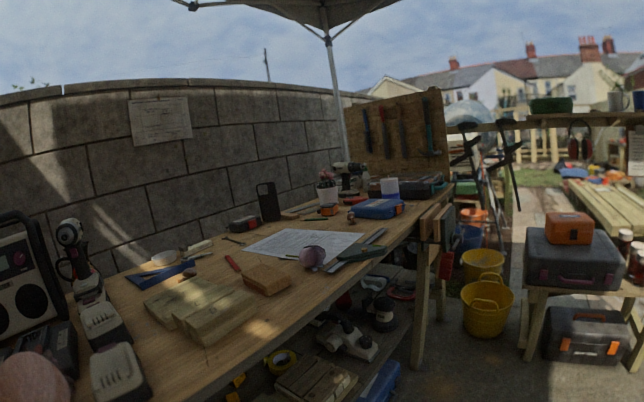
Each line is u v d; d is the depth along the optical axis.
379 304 1.093
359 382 0.841
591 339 0.782
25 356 0.175
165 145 1.097
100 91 0.837
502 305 1.334
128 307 0.508
